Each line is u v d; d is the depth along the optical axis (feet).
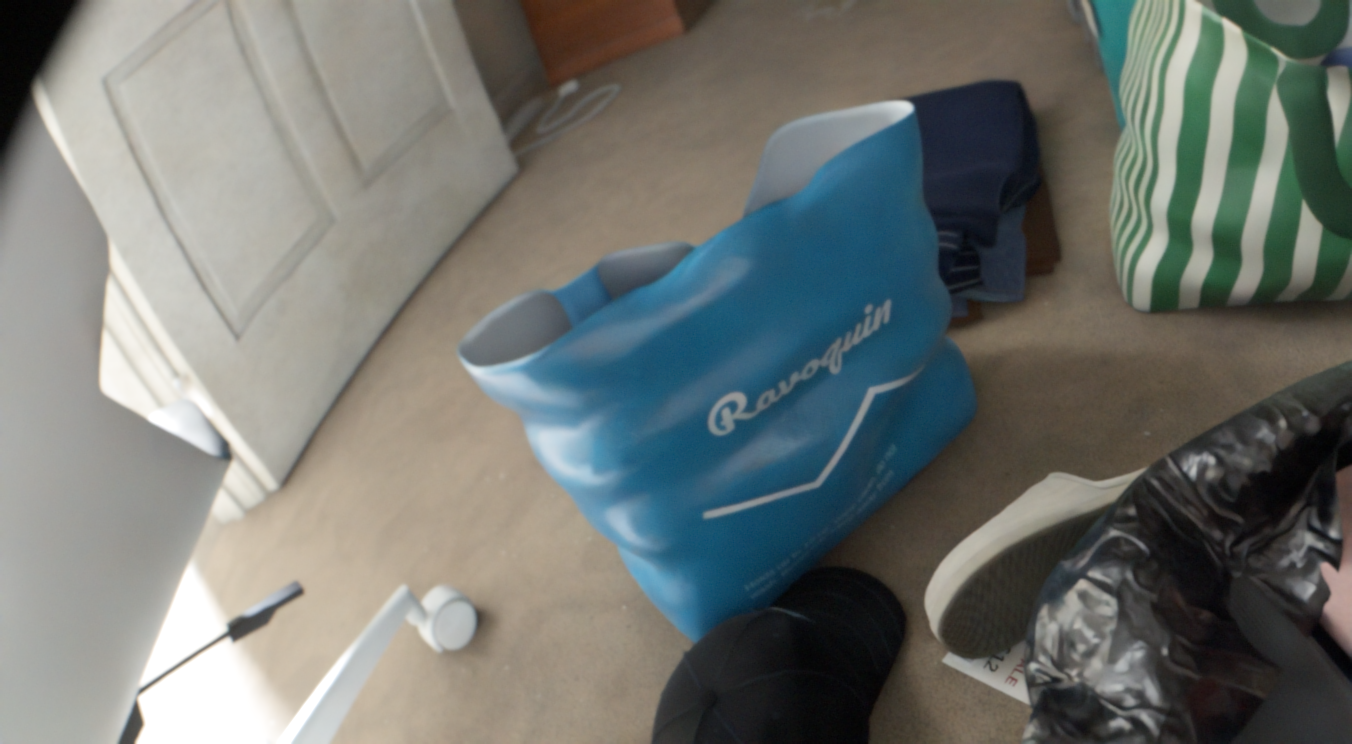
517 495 2.525
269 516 2.560
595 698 2.114
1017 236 2.983
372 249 2.973
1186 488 1.691
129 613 0.669
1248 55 2.044
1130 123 2.474
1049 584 1.667
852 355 1.993
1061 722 1.486
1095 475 2.524
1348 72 1.943
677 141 4.014
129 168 1.047
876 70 4.303
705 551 1.925
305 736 1.523
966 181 2.870
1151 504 1.656
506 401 1.471
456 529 2.452
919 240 1.996
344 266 2.785
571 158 4.131
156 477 0.688
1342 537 1.683
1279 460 1.642
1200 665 1.550
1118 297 2.968
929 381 2.347
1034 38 4.442
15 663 0.383
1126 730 1.470
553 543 2.405
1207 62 2.102
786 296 1.722
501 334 1.595
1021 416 2.650
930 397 2.379
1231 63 2.081
